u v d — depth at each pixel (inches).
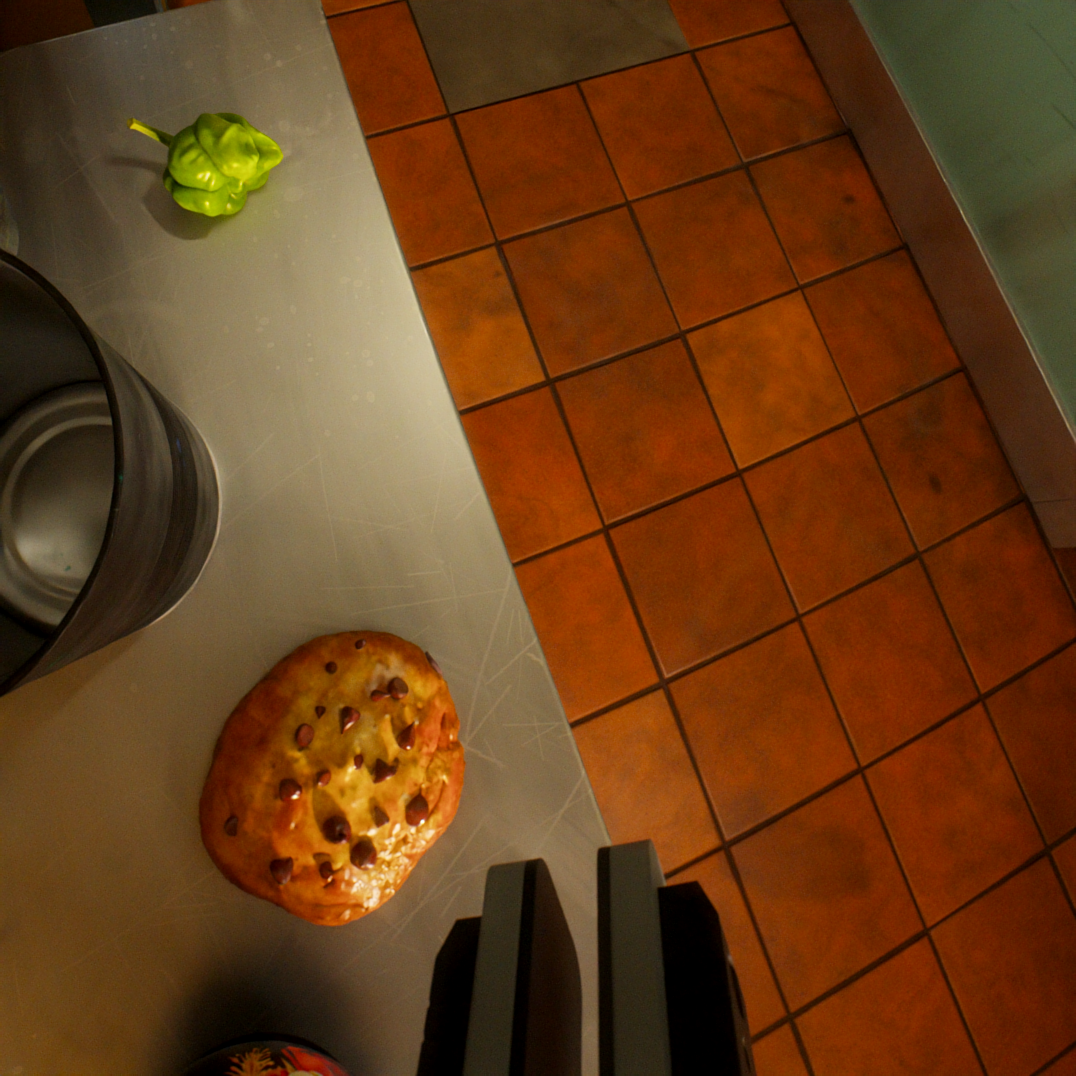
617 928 3.79
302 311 15.58
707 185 56.64
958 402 53.08
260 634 13.35
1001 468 51.71
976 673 46.57
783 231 56.10
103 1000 11.02
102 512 13.58
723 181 56.93
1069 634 48.13
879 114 56.24
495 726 13.30
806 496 49.43
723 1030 3.35
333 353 15.36
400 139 54.71
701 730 43.56
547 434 48.88
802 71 61.25
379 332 15.64
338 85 17.44
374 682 12.70
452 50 57.71
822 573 47.75
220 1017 11.15
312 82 17.38
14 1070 10.52
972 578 48.76
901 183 55.74
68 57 16.80
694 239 55.01
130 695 12.70
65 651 7.37
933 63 51.35
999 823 43.37
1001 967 40.50
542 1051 3.53
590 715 43.26
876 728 44.68
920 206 54.54
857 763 43.91
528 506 47.14
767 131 58.87
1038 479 49.61
